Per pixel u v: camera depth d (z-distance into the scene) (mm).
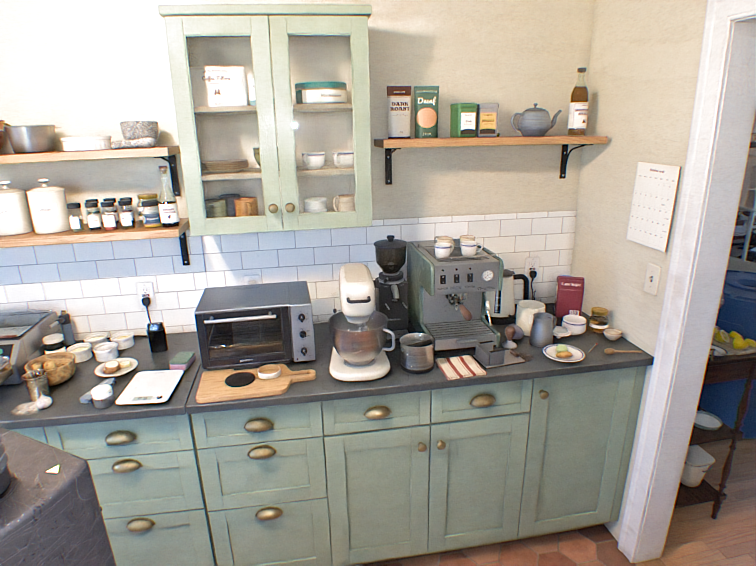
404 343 1807
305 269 2142
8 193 1703
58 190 1745
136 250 2001
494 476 1906
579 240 2269
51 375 1644
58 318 2031
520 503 1972
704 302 1641
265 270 2115
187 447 1643
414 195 2131
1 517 431
